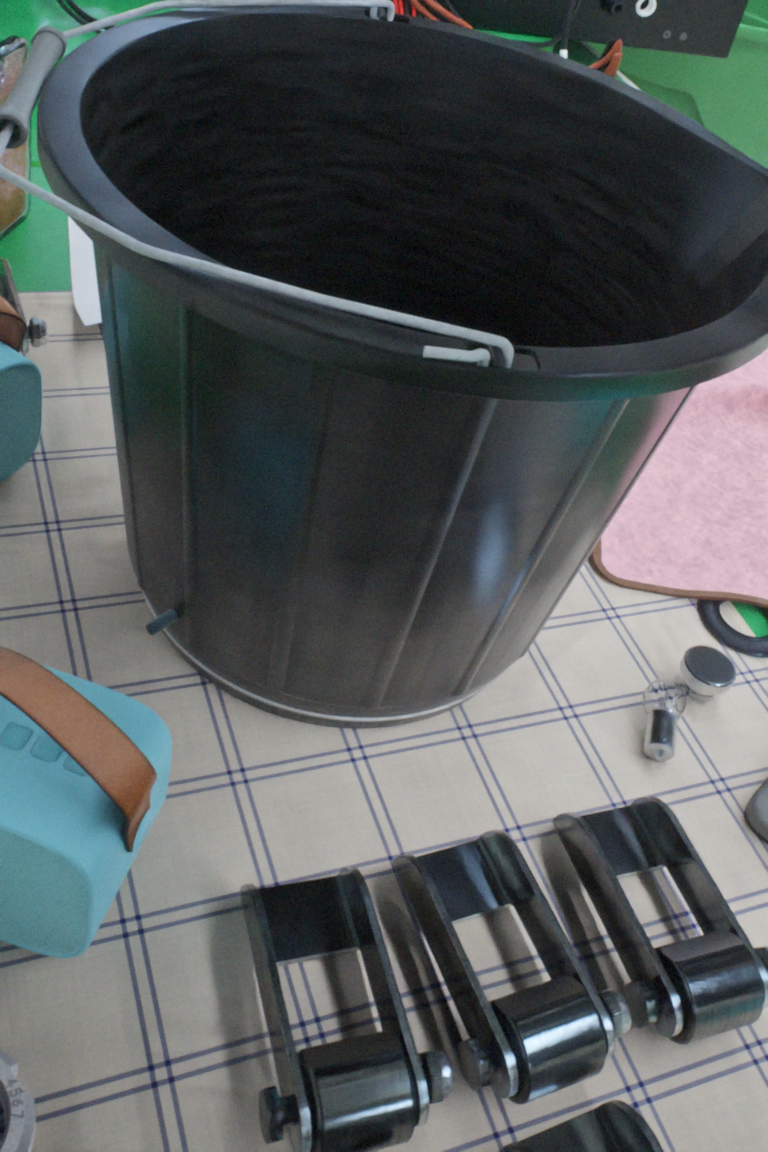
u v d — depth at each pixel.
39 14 1.119
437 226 0.686
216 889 0.506
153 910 0.493
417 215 0.685
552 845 0.558
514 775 0.585
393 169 0.671
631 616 0.692
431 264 0.697
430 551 0.475
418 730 0.595
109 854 0.441
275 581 0.501
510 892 0.523
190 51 0.578
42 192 0.415
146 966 0.474
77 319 0.813
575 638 0.668
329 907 0.506
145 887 0.500
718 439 0.853
